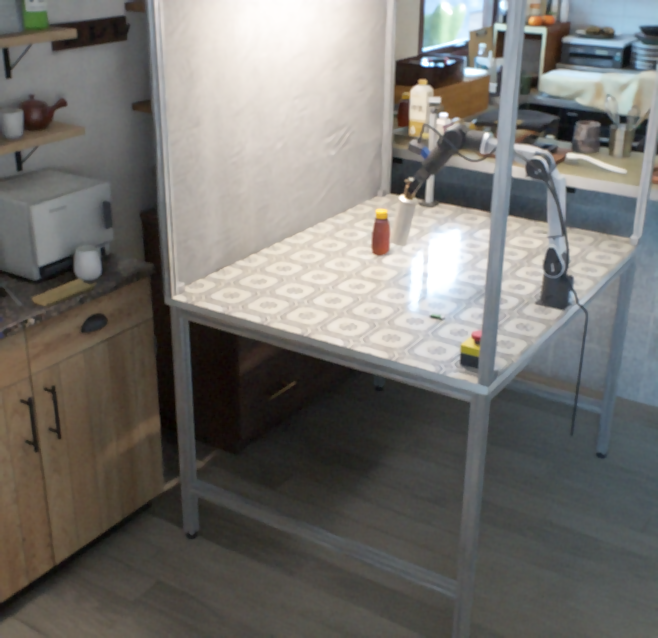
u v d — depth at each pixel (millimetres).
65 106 2917
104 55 3162
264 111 3042
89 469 2923
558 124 6007
